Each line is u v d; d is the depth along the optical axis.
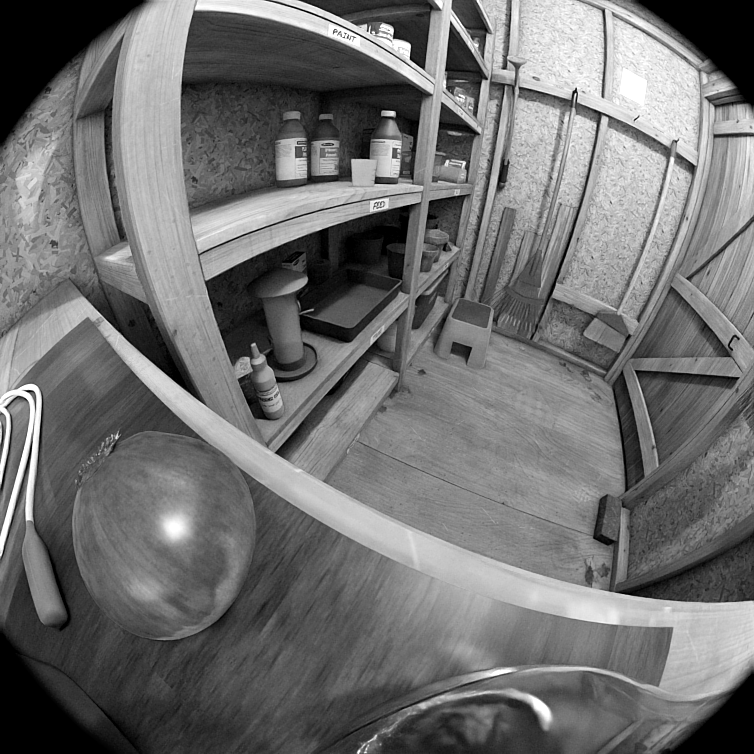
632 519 0.795
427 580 0.058
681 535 0.480
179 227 0.194
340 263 1.098
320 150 0.568
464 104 0.775
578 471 1.027
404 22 0.329
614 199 0.906
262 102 0.408
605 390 1.425
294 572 0.057
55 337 0.119
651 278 1.034
